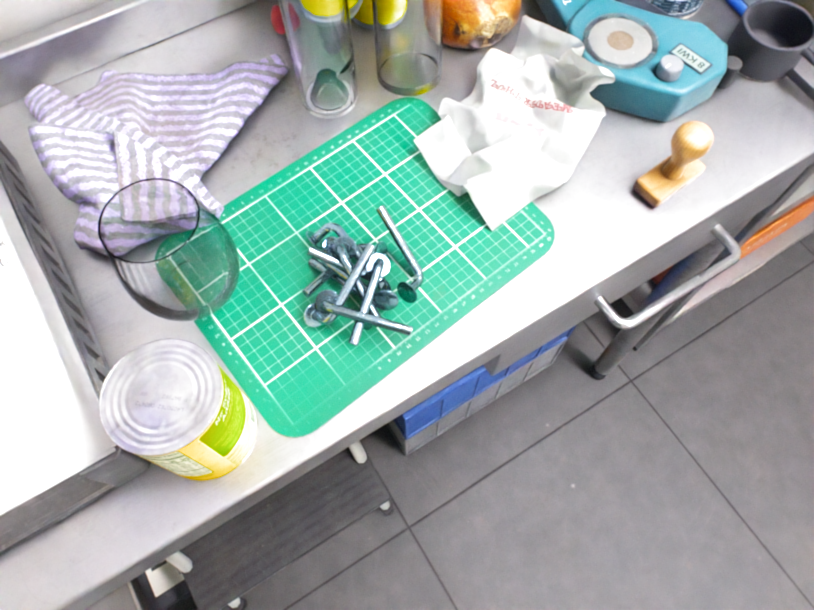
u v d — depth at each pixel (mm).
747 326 1493
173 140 593
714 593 1254
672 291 642
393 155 591
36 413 487
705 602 1247
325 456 500
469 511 1319
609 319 632
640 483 1342
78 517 460
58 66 618
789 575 1268
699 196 576
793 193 982
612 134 606
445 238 554
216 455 427
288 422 485
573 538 1297
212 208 538
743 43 615
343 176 581
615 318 628
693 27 607
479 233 556
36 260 543
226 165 591
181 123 601
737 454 1368
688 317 1503
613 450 1372
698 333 1486
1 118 614
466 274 539
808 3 997
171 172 544
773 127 609
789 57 603
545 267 545
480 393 1252
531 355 1252
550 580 1264
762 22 645
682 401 1417
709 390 1428
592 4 620
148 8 621
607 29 605
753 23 645
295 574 1269
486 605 1245
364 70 640
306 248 549
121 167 528
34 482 465
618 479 1346
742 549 1288
